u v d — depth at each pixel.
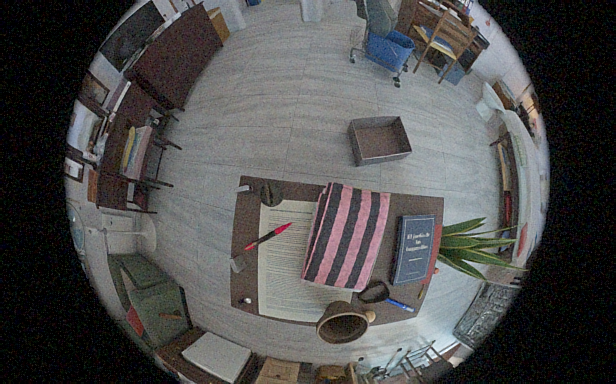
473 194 0.866
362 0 0.536
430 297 0.724
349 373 0.481
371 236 0.312
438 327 0.584
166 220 1.009
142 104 0.692
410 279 0.292
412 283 0.307
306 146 1.050
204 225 0.982
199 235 0.968
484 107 0.900
